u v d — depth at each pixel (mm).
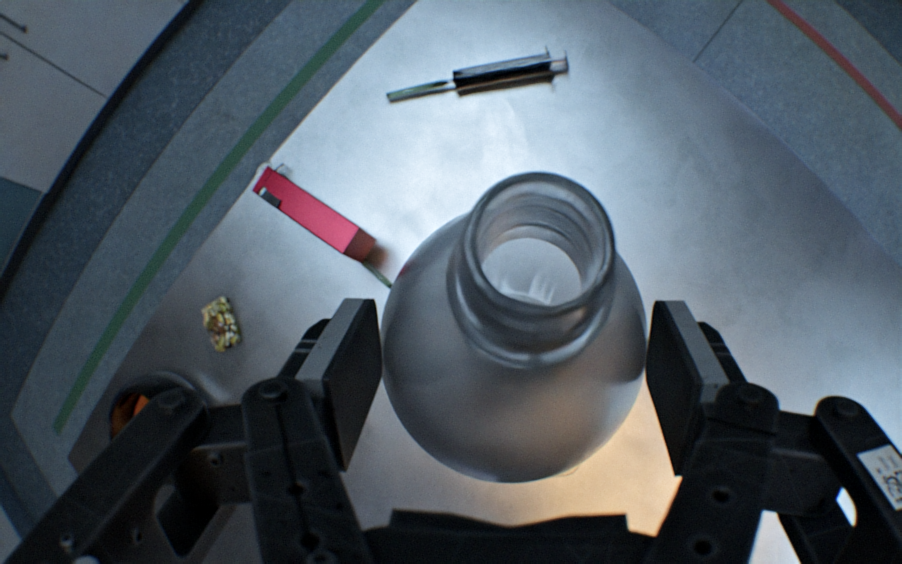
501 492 474
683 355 100
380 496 488
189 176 1572
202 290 538
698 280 470
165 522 87
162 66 1650
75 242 1625
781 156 469
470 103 519
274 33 1589
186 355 533
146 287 1552
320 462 69
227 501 92
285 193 451
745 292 462
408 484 486
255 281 530
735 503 57
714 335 114
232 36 1615
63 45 1239
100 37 1346
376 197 521
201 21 1648
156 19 1492
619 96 499
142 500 71
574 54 510
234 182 1543
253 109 1564
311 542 58
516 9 524
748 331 457
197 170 1569
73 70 1338
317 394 100
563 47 512
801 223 459
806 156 1312
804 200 461
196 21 1652
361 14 1550
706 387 91
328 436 102
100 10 1273
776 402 82
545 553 61
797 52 1345
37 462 1565
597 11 512
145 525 70
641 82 497
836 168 1294
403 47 536
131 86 1664
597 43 508
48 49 1198
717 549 51
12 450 1593
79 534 59
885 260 439
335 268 519
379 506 487
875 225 1256
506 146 509
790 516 81
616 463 462
